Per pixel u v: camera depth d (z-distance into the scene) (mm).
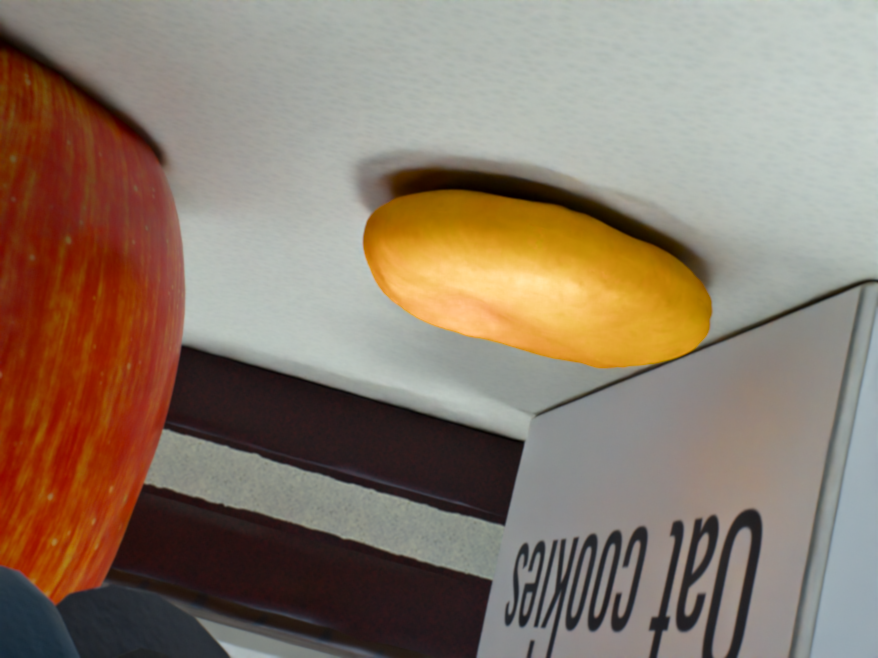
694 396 190
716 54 117
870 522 150
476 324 170
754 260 159
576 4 115
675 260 158
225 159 172
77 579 161
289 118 154
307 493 277
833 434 152
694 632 170
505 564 248
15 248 147
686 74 122
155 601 75
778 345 170
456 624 276
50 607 70
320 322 235
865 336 153
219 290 232
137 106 163
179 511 274
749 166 136
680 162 139
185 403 277
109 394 157
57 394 150
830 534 150
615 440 213
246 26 135
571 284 152
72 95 159
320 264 204
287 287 220
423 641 274
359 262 198
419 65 134
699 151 136
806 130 126
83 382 153
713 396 184
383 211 159
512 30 122
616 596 195
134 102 162
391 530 278
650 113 131
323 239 192
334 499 277
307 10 129
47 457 150
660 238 160
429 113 144
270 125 158
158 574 271
